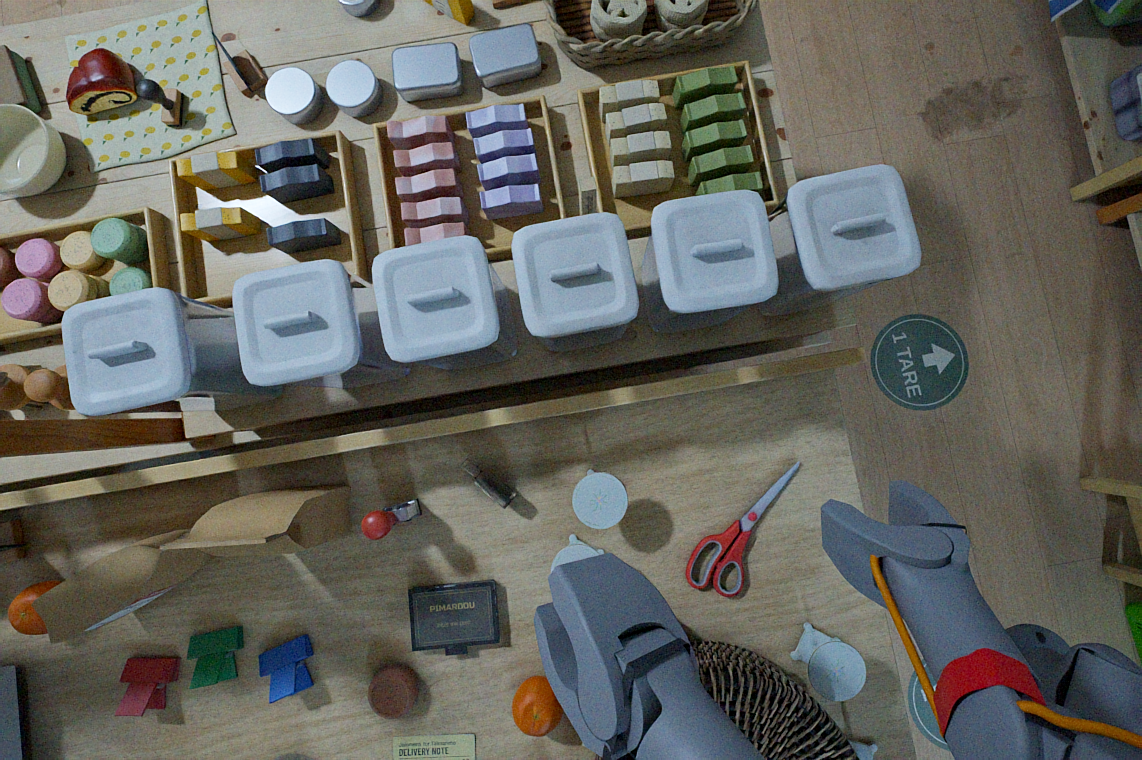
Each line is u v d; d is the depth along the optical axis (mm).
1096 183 1556
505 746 691
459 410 1608
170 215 861
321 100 865
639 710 354
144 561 620
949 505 1566
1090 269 1620
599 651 371
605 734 361
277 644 705
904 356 1604
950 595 444
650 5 874
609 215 535
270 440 1608
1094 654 600
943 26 1692
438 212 791
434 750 691
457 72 837
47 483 1136
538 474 720
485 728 693
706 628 700
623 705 358
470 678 699
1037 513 1561
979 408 1589
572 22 873
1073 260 1623
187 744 696
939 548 477
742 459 718
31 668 707
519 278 530
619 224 533
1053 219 1634
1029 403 1588
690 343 707
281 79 844
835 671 633
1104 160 1541
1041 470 1571
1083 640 1529
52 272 836
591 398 638
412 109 871
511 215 839
